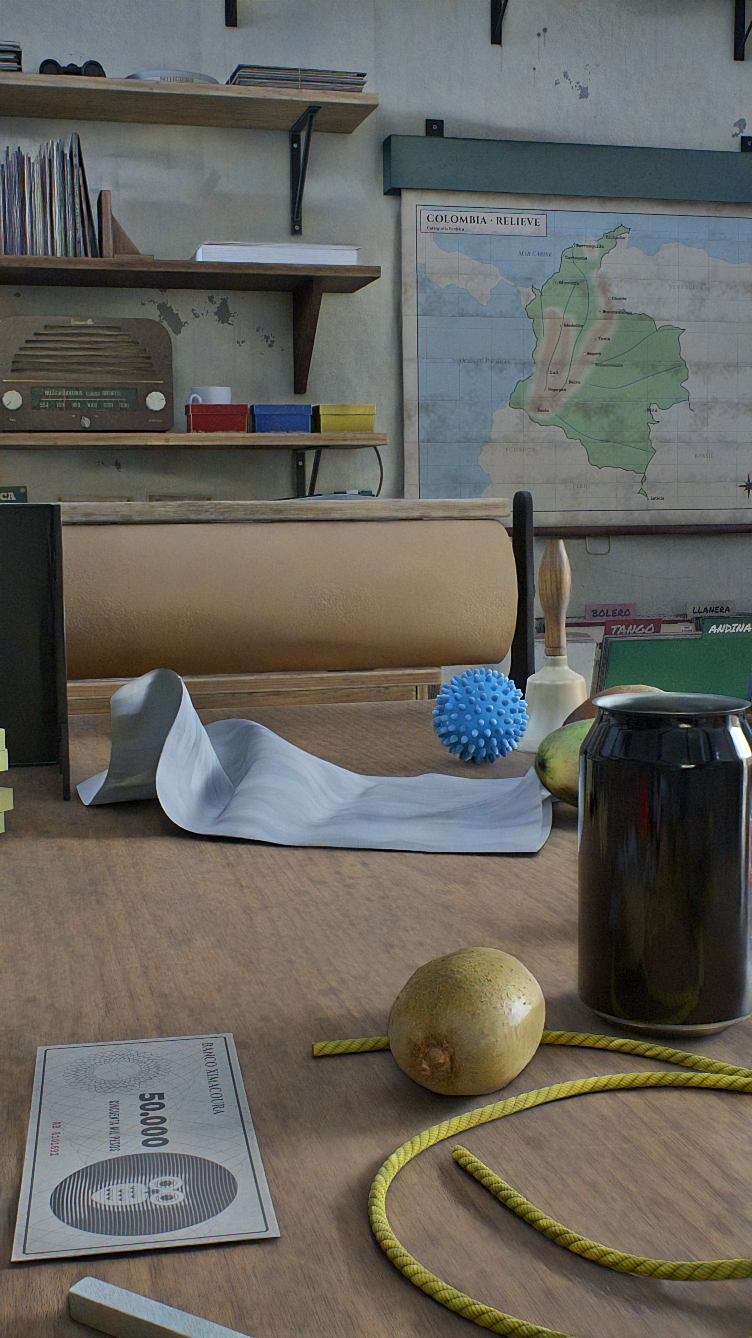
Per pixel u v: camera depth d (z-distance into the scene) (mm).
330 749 1169
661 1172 436
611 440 3524
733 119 3544
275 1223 403
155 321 3020
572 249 3458
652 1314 360
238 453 3344
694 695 575
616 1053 528
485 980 483
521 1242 396
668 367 3541
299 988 601
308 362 3275
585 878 550
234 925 691
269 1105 486
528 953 645
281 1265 385
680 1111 478
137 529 1235
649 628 3129
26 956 647
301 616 1236
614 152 3408
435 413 3413
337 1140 459
